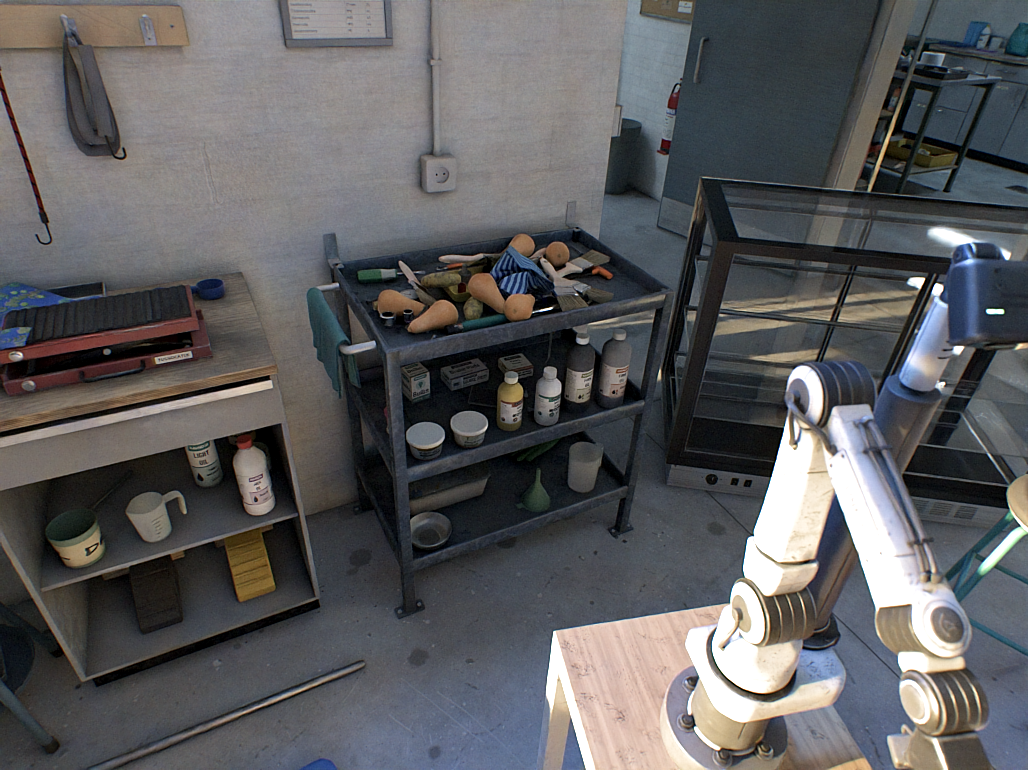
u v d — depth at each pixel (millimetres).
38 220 1378
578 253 1917
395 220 1745
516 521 1937
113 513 1568
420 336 1485
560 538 2114
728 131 3823
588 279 1774
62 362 1194
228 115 1437
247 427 1364
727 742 869
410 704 1639
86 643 1609
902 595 530
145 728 1561
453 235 1848
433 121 1637
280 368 1819
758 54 3541
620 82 5004
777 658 787
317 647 1756
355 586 1924
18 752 1503
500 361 1986
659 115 4699
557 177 1904
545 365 2037
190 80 1371
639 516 2212
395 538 1861
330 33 1436
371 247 1754
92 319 1215
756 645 767
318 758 1523
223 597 1741
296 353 1817
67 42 1202
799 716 974
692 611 1118
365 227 1717
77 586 1653
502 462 2150
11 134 1283
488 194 1831
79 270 1463
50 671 1666
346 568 1976
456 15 1544
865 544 574
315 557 2005
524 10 1610
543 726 1225
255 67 1412
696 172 4075
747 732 850
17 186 1331
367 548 2043
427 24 1525
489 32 1599
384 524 1855
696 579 2004
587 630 1078
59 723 1561
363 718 1605
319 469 2068
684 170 4133
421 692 1666
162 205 1470
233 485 1664
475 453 1637
